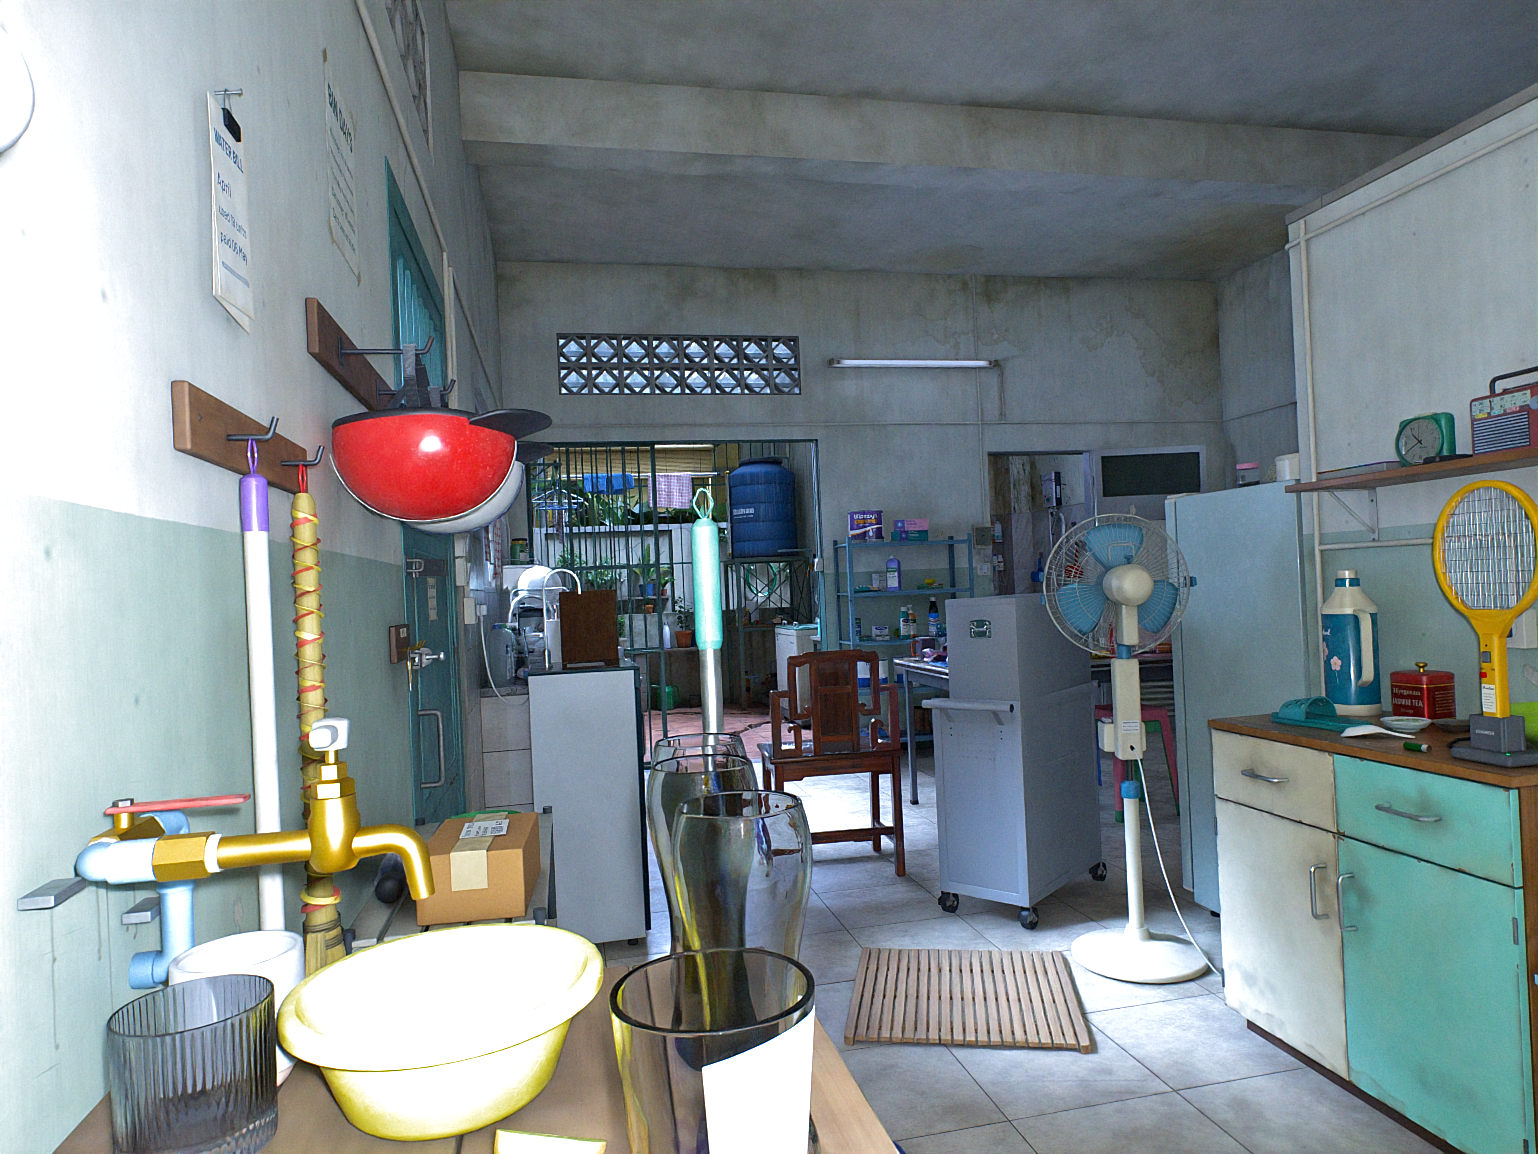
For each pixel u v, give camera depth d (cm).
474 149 394.4
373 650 163.0
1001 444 677.5
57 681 61.4
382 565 174.6
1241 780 229.8
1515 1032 165.1
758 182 505.1
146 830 64.1
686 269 630.5
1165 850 395.2
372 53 188.0
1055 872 328.2
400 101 222.5
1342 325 249.1
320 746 58.6
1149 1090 213.5
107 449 69.7
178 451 82.8
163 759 76.9
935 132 429.9
